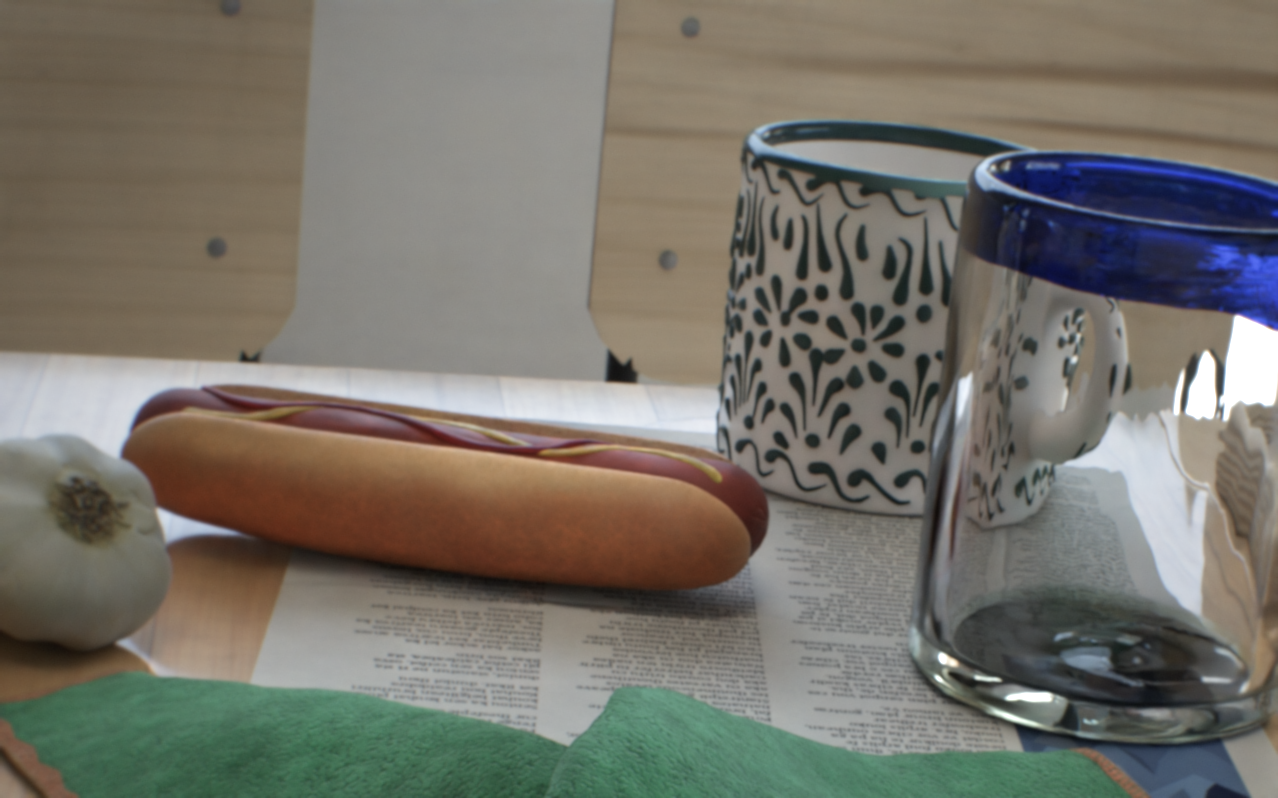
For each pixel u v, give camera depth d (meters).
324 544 0.649
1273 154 1.414
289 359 1.780
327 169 1.743
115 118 1.274
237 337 1.317
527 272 1.784
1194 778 0.586
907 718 0.602
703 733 0.494
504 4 1.724
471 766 0.488
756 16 1.337
